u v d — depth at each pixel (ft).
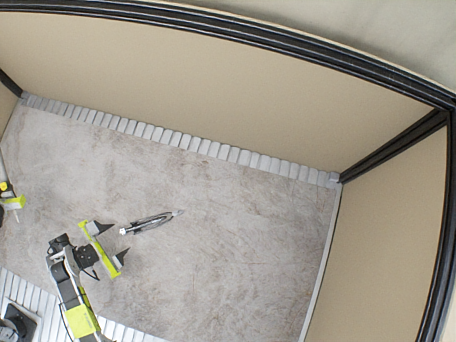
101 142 3.506
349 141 2.582
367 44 1.880
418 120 1.890
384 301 1.818
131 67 2.358
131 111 3.341
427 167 1.804
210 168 3.472
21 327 2.698
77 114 3.595
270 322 3.042
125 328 2.993
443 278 1.202
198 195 3.388
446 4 1.291
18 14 1.841
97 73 2.603
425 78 1.492
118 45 2.072
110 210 3.303
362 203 2.786
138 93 2.822
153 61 2.192
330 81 1.850
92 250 2.634
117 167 3.435
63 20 1.862
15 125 3.526
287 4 1.755
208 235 3.278
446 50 1.625
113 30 1.895
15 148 3.443
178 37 1.835
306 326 3.038
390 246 2.017
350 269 2.579
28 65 2.751
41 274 3.052
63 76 2.839
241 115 2.712
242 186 3.432
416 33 1.608
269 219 3.345
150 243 3.229
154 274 3.141
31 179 3.348
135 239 3.232
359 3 1.563
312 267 3.217
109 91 2.944
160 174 3.433
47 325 2.888
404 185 2.071
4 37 2.229
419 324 1.340
